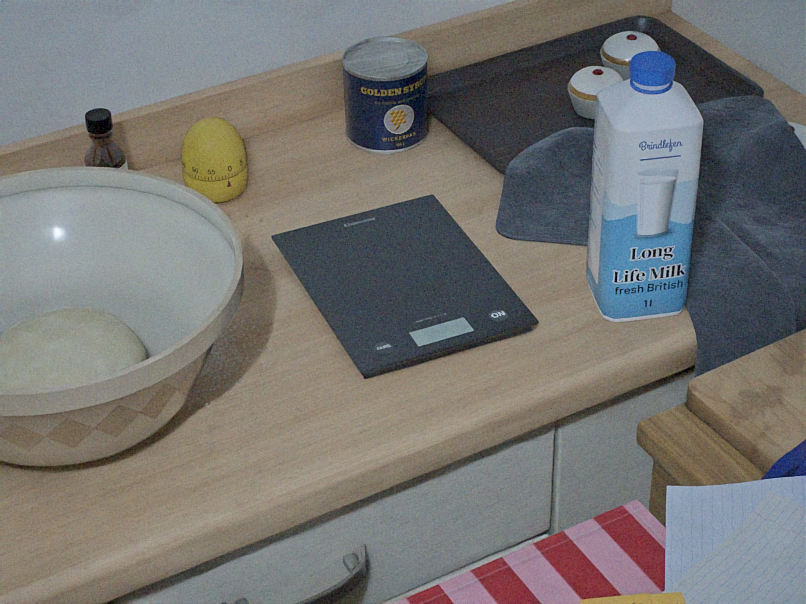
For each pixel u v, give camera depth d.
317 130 1.654
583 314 1.402
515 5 1.732
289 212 1.537
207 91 1.601
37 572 1.175
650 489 1.497
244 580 1.289
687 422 1.310
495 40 1.738
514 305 1.387
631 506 1.234
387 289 1.410
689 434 1.299
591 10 1.783
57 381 1.246
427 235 1.473
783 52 1.697
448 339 1.352
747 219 1.503
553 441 1.391
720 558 1.188
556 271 1.452
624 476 1.467
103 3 1.507
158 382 1.178
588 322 1.393
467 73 1.717
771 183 1.533
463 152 1.615
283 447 1.275
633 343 1.368
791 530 1.198
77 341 1.265
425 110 1.617
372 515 1.324
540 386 1.327
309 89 1.651
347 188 1.568
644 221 1.330
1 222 1.349
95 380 1.133
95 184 1.359
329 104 1.673
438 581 1.414
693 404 1.313
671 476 1.293
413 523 1.355
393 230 1.481
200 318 1.309
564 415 1.347
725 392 1.308
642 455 1.464
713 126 1.620
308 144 1.633
